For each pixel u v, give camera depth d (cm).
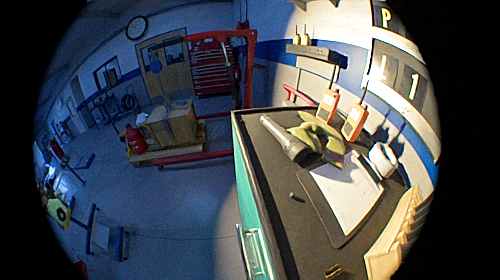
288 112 39.7
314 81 62.3
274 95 124.7
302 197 17.8
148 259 57.5
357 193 15.4
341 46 32.5
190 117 142.3
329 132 29.6
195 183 126.8
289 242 12.7
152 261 57.2
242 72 246.7
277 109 40.8
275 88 118.6
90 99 210.6
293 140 22.6
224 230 89.7
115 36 132.0
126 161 149.2
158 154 141.5
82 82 150.7
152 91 294.8
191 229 88.9
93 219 63.0
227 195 116.2
